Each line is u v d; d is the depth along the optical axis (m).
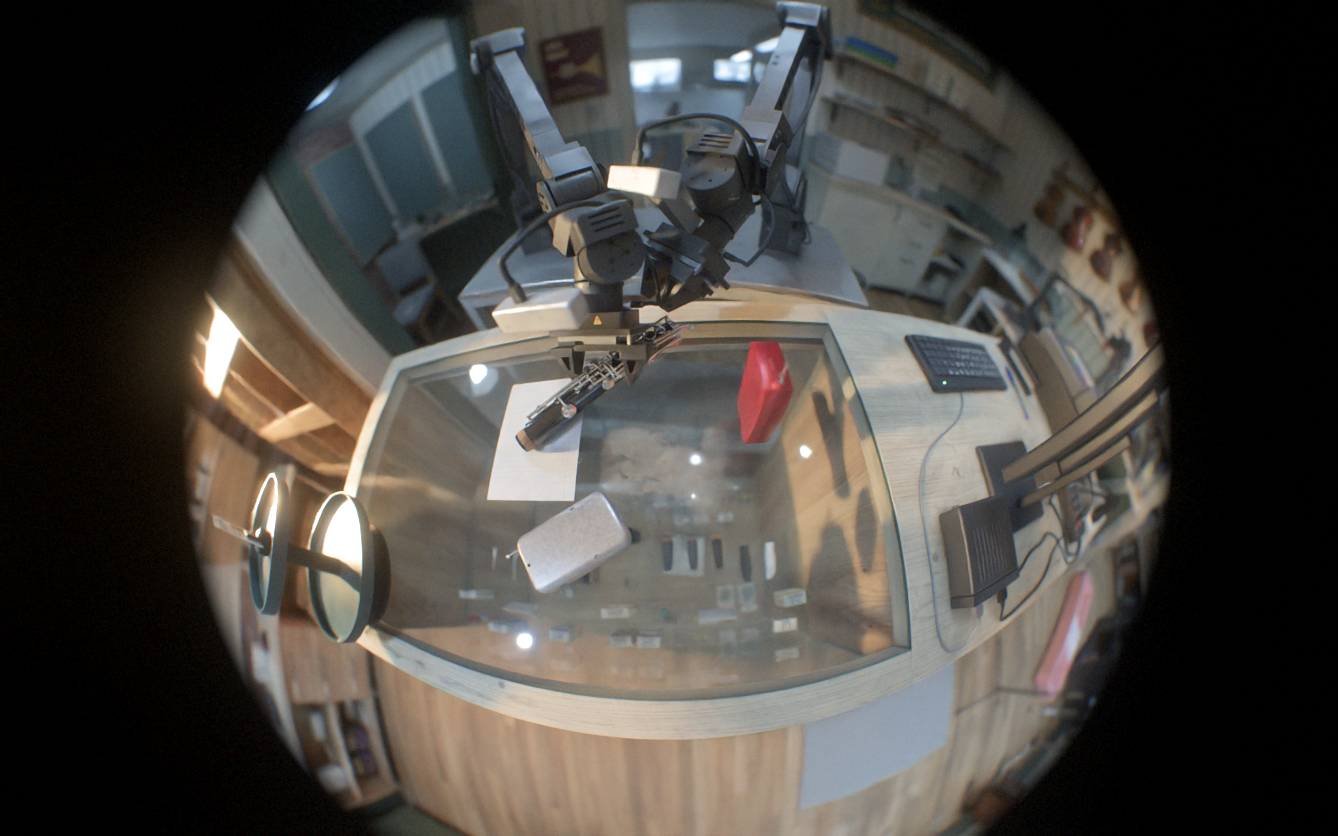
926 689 0.761
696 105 2.684
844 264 0.556
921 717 0.689
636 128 1.185
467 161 1.077
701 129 2.255
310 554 0.165
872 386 0.384
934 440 0.340
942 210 1.202
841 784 0.595
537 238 0.585
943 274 1.826
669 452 0.349
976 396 0.374
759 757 0.751
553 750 0.768
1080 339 0.557
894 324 0.448
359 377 0.442
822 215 1.424
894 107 0.728
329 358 0.356
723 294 0.545
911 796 0.416
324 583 0.198
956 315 1.685
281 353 0.207
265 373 0.231
